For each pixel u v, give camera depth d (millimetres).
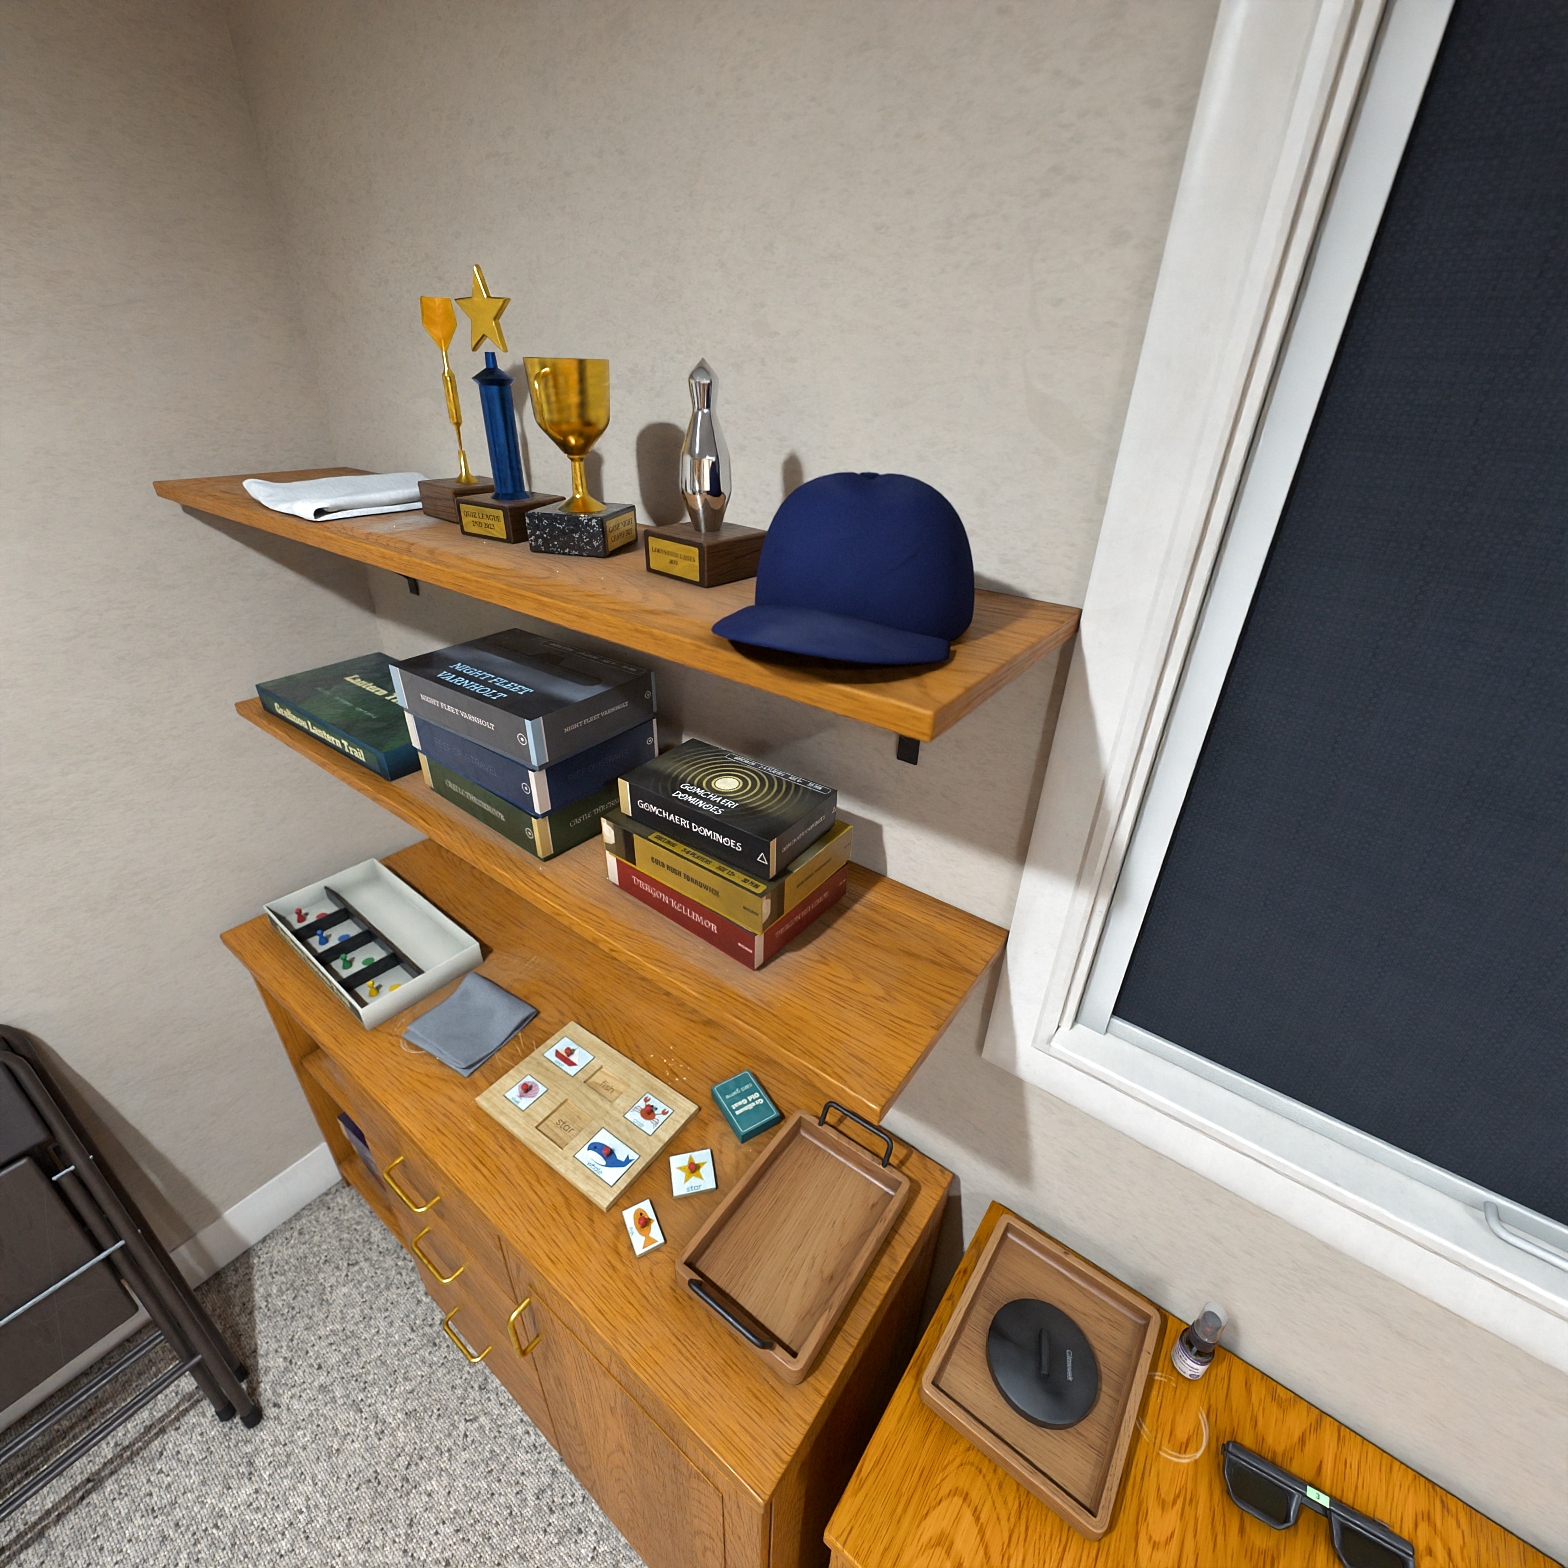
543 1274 874
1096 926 743
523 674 901
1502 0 405
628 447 879
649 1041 1177
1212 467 530
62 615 1086
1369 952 626
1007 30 516
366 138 950
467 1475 1313
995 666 499
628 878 823
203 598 1216
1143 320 531
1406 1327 703
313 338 1206
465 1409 1396
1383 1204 650
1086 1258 929
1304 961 661
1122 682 626
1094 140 510
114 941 1265
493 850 909
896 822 848
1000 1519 697
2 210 926
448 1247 1164
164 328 1078
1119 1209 865
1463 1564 679
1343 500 525
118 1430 1355
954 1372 790
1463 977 591
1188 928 715
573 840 911
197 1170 1505
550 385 675
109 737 1174
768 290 696
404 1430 1366
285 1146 1648
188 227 1065
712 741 987
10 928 1149
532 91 771
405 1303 1549
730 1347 813
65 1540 1229
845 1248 899
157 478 1123
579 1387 967
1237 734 624
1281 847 636
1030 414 600
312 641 1370
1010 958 800
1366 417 501
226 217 1095
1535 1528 701
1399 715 552
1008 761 731
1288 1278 761
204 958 1390
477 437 1045
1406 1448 753
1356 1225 682
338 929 1381
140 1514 1259
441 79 839
